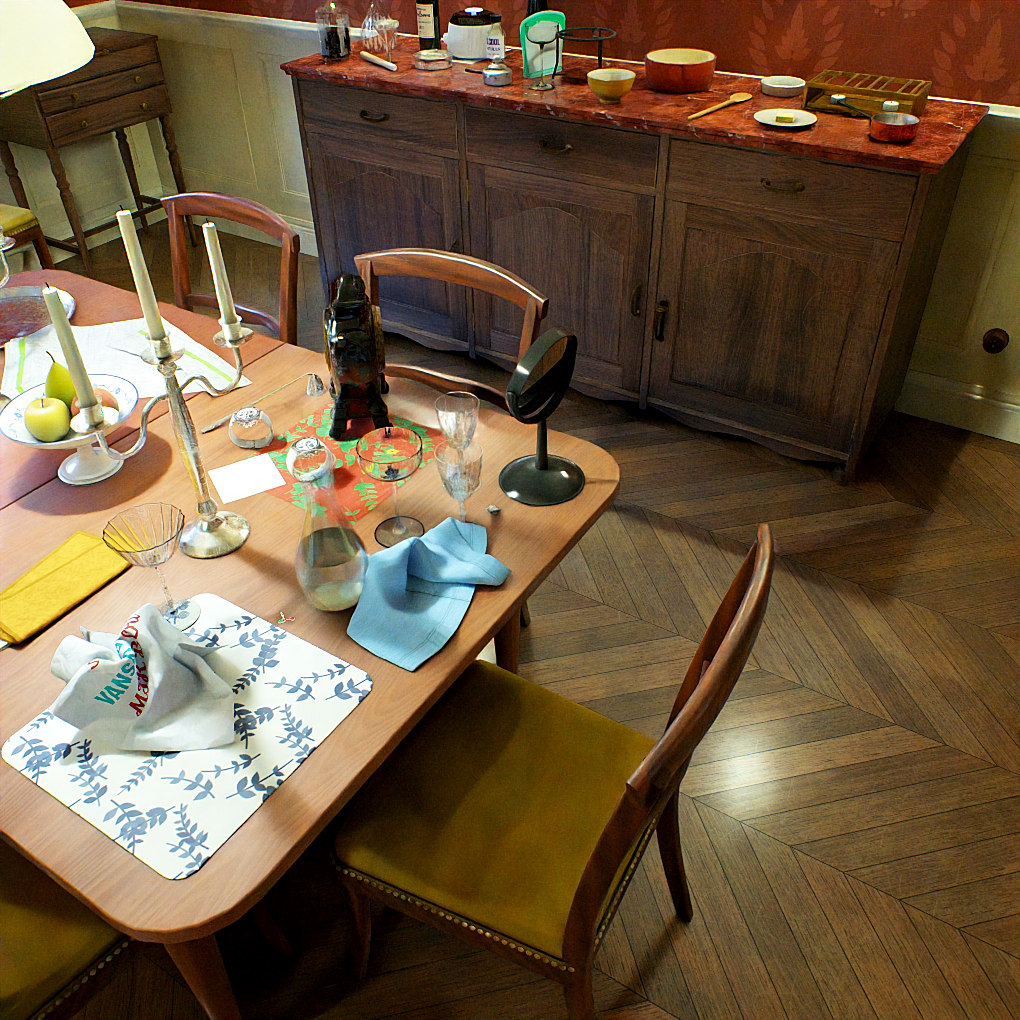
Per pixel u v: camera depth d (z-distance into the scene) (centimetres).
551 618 235.8
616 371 298.7
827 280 245.3
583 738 148.8
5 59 112.2
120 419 151.1
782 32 269.2
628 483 280.9
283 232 206.9
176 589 136.9
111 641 121.0
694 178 249.7
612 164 260.7
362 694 120.0
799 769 198.2
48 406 149.5
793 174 234.9
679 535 261.0
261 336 200.5
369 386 161.8
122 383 161.7
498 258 300.7
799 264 246.8
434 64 292.0
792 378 265.9
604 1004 160.7
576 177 269.1
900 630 230.1
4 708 119.5
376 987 163.8
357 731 115.5
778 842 184.7
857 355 251.2
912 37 252.2
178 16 391.3
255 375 187.0
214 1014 140.2
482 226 297.0
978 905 173.5
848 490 276.0
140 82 381.2
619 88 252.3
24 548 145.1
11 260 405.7
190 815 106.2
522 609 226.3
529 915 127.2
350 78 291.8
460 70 292.2
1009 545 254.8
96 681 113.9
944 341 290.7
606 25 296.3
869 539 258.0
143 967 167.4
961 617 233.2
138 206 441.8
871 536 259.0
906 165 218.2
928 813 189.2
